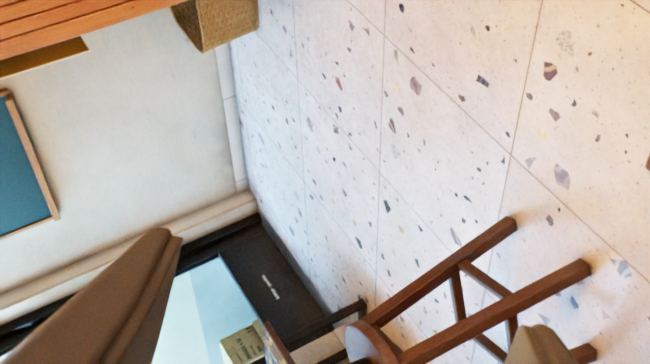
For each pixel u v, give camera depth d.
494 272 2.537
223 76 4.094
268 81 3.689
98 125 3.910
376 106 2.809
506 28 2.008
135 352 0.061
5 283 4.254
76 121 3.833
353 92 2.930
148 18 3.678
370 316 2.144
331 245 3.811
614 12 1.684
